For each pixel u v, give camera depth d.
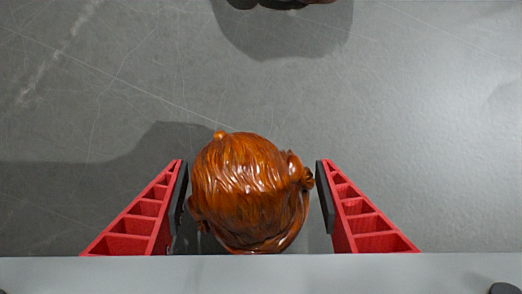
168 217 0.134
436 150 0.191
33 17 0.182
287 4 0.182
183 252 0.195
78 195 0.191
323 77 0.186
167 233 0.133
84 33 0.183
